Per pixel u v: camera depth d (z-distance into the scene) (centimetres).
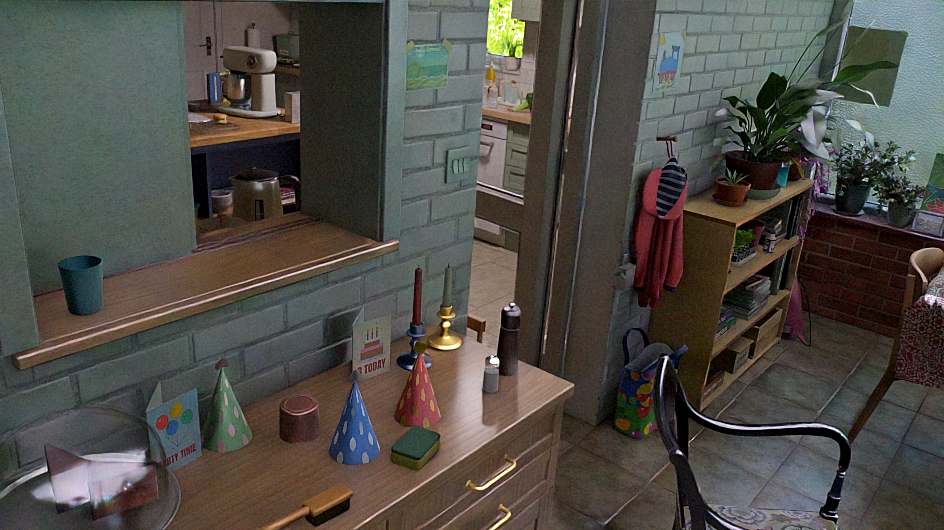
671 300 316.2
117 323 132.2
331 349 178.2
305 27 178.6
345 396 168.0
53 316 132.9
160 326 140.8
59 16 130.0
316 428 151.9
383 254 179.0
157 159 151.7
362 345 171.5
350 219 184.5
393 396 169.4
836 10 406.5
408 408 158.4
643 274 293.8
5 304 116.5
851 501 276.7
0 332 117.1
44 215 137.4
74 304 132.9
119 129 143.9
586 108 275.4
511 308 177.5
